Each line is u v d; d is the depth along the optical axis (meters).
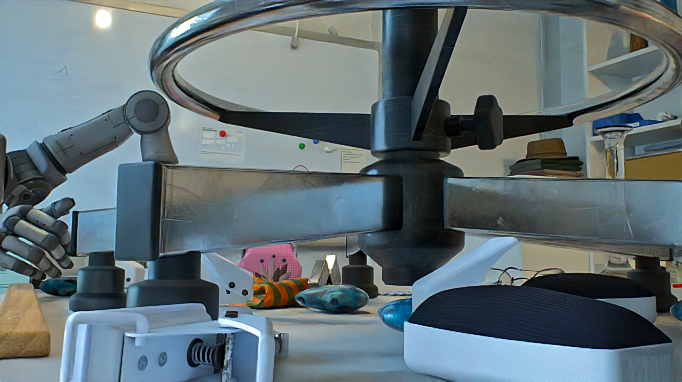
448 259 0.540
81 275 0.592
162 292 0.282
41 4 2.540
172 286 0.284
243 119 0.654
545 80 3.639
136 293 0.286
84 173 2.552
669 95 3.041
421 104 0.478
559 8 0.365
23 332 0.338
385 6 0.361
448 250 0.525
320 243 2.875
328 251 3.007
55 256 0.744
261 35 2.925
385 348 0.383
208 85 2.799
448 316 0.281
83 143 1.336
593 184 0.432
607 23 0.384
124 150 2.625
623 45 3.251
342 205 0.428
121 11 2.669
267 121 0.639
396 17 0.558
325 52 3.056
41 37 2.529
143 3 2.706
